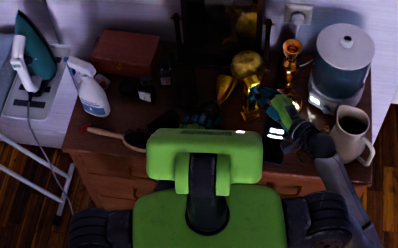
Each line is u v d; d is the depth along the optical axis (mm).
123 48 1720
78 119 1686
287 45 1467
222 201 962
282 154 1581
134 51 1711
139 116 1681
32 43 1629
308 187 1635
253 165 844
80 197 2508
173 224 1005
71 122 1681
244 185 1041
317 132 1399
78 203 2493
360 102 1673
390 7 1571
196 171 834
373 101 1977
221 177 830
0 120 2536
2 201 2511
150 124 1657
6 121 2535
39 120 1685
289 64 1501
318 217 1038
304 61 1763
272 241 979
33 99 1736
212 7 1574
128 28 1845
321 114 1656
